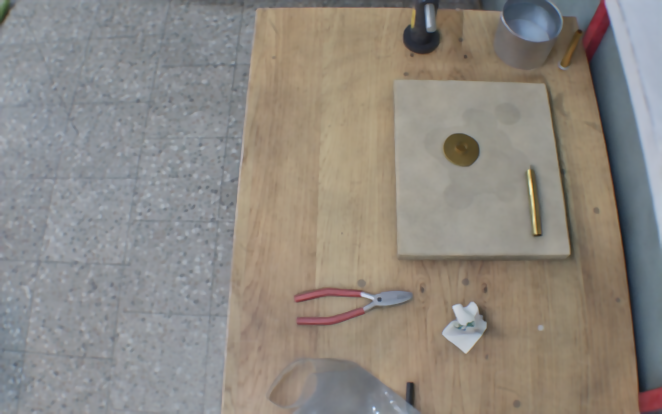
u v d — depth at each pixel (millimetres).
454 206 949
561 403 849
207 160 1993
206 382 1709
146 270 1850
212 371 1721
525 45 1016
